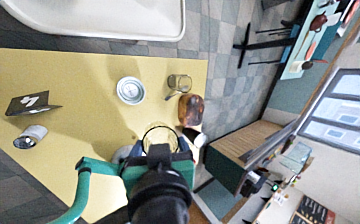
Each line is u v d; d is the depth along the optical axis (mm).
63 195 426
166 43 1037
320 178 2534
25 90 269
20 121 286
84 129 371
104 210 575
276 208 2562
